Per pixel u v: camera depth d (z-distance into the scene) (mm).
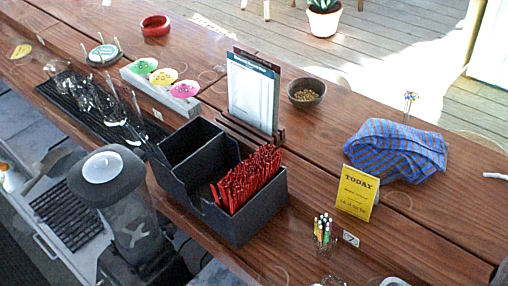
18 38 1671
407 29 3467
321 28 3402
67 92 1382
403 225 883
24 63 1537
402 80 3026
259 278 865
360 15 3687
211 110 1198
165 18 1536
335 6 3399
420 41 3333
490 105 2767
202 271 1084
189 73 1332
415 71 3081
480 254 825
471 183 942
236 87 1043
